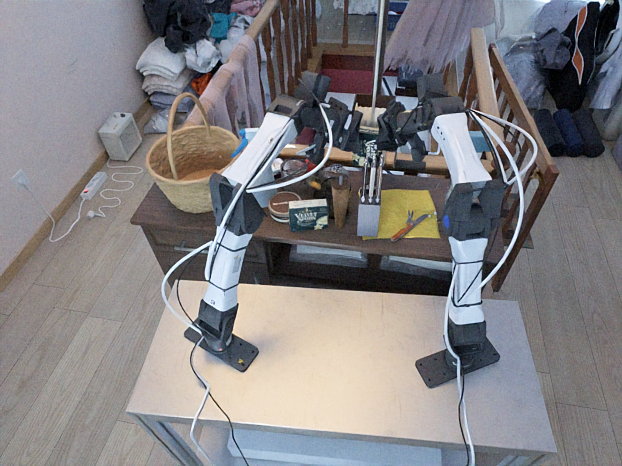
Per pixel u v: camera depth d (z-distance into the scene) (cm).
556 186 250.8
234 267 95.1
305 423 95.2
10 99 208.6
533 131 160.4
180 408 98.6
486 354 103.3
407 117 102.9
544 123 277.3
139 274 219.5
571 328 189.4
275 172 136.3
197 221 127.5
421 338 108.0
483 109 162.0
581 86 285.8
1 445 165.9
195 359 106.6
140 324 199.7
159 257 143.6
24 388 181.0
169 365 105.8
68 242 236.5
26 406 175.8
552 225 230.6
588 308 195.8
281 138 89.6
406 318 112.0
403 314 112.8
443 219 89.4
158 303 207.1
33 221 231.2
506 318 110.8
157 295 210.3
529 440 91.1
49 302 210.1
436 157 143.5
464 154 84.7
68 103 246.4
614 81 252.0
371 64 381.6
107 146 274.9
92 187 260.6
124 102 297.9
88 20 254.5
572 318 192.7
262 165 83.5
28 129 221.1
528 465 99.2
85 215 250.5
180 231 130.6
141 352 190.0
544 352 182.4
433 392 98.7
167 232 133.0
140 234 238.4
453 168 86.4
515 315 111.3
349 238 120.5
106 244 234.4
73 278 219.5
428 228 121.7
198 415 97.0
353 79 395.9
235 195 83.7
